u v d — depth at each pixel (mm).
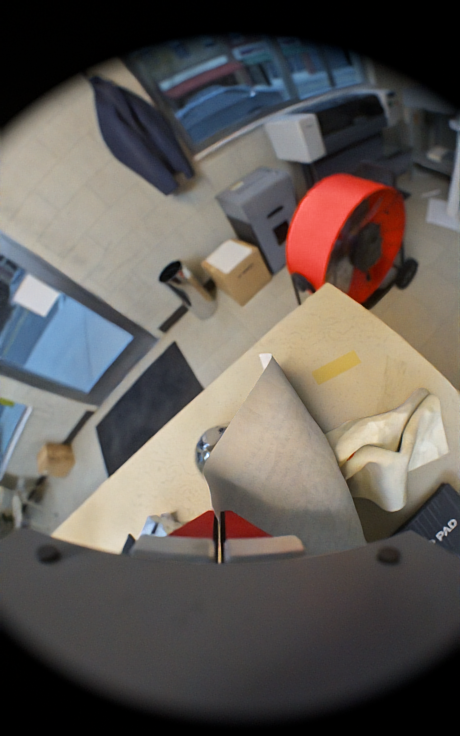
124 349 1736
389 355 234
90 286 1217
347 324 268
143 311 1595
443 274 1040
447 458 174
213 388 321
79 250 1017
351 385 244
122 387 1899
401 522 174
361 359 248
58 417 1744
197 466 245
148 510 301
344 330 267
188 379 1585
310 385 265
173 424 330
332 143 834
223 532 77
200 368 1578
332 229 663
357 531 126
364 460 159
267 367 177
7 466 1643
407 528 160
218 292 1758
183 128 808
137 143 678
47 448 1740
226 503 108
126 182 888
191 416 321
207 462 115
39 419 1611
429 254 1113
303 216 735
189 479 291
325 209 664
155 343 1875
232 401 301
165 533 231
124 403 1812
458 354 903
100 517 339
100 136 616
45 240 847
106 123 552
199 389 1517
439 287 1036
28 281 941
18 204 616
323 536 113
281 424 148
